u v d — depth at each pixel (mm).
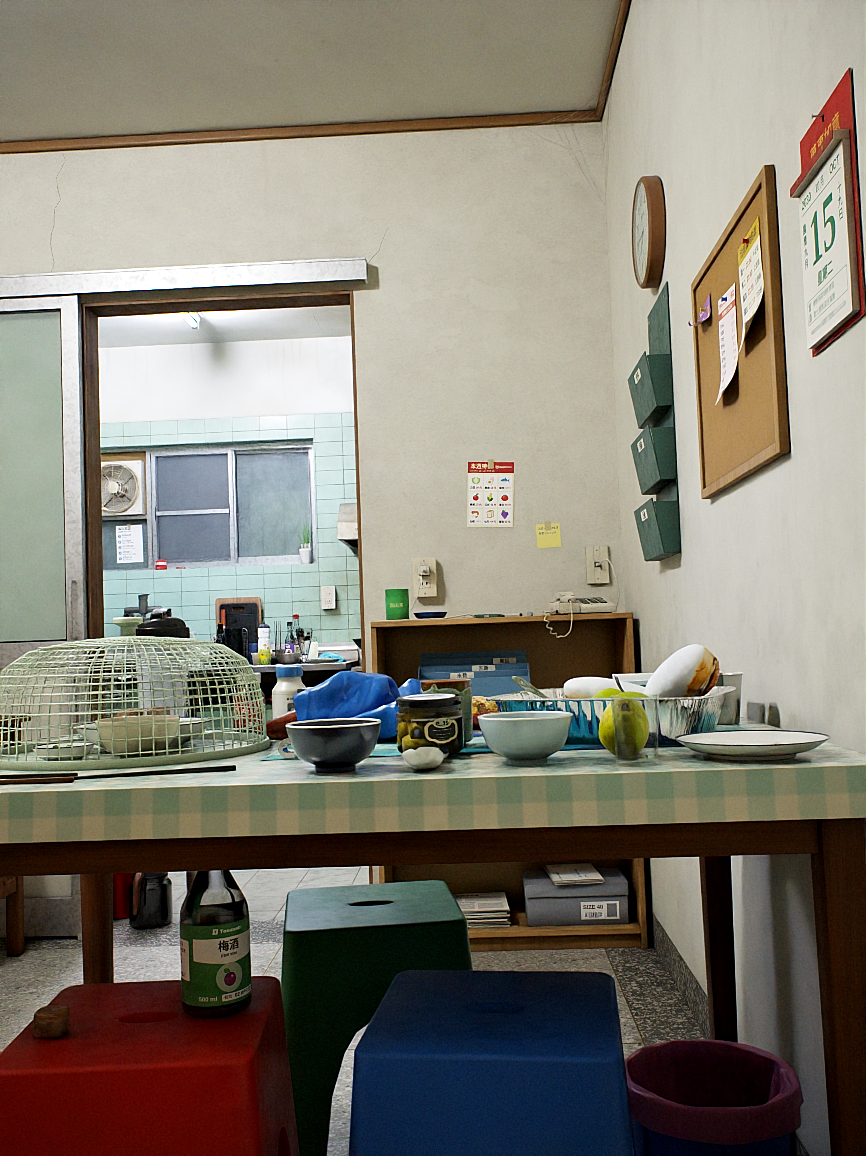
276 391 5814
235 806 1155
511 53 3048
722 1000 1783
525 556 3343
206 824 1153
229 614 5695
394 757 1369
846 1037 1152
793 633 1570
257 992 1341
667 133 2361
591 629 3298
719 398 1862
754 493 1755
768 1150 1386
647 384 2452
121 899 3510
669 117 2332
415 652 3316
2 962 3076
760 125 1639
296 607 5747
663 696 1423
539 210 3399
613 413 3356
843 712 1368
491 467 3359
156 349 5853
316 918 1690
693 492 2233
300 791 1154
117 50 2959
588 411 3359
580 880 3023
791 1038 1662
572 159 3403
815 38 1375
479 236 3402
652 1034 2346
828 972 1162
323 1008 1608
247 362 5829
